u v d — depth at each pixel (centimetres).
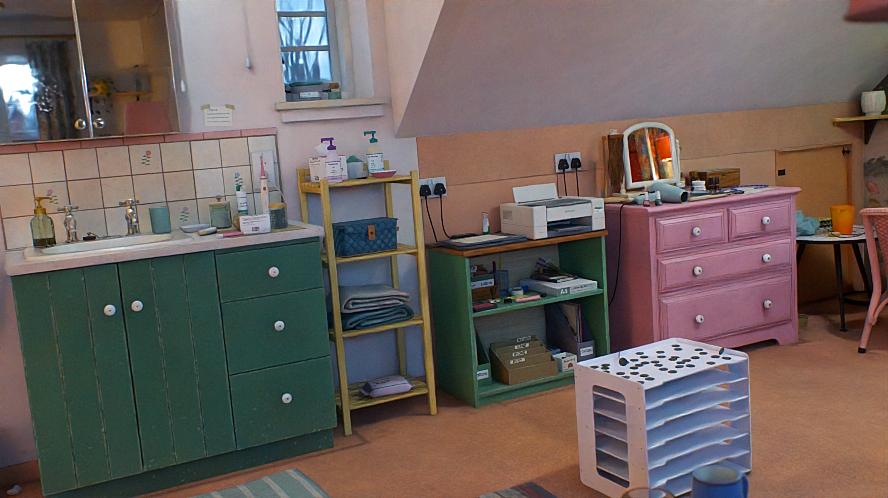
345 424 342.9
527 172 410.2
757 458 292.4
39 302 275.8
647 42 386.9
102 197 325.2
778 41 425.3
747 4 390.9
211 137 340.6
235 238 300.0
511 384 373.1
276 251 309.3
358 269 375.4
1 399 316.6
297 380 317.4
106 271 283.9
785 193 413.8
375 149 359.7
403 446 327.7
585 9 353.0
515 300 373.1
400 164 379.8
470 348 361.6
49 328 277.8
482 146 397.8
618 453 268.3
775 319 419.3
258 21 345.9
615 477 280.4
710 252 397.5
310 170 353.3
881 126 502.5
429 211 388.6
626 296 401.5
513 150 405.5
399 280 384.9
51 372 279.3
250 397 310.0
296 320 315.1
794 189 416.7
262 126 350.6
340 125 365.6
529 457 307.8
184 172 337.5
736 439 282.7
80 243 309.0
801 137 490.9
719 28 398.2
